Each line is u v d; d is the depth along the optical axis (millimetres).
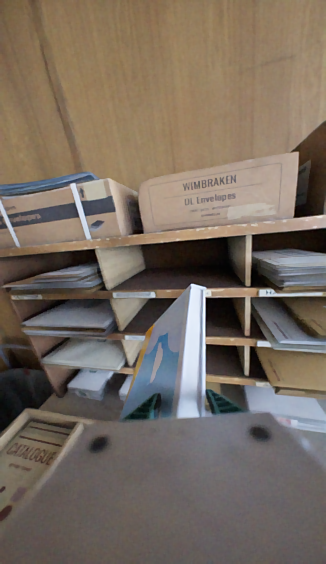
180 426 67
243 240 317
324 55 380
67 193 337
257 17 380
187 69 433
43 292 417
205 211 306
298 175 328
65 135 546
